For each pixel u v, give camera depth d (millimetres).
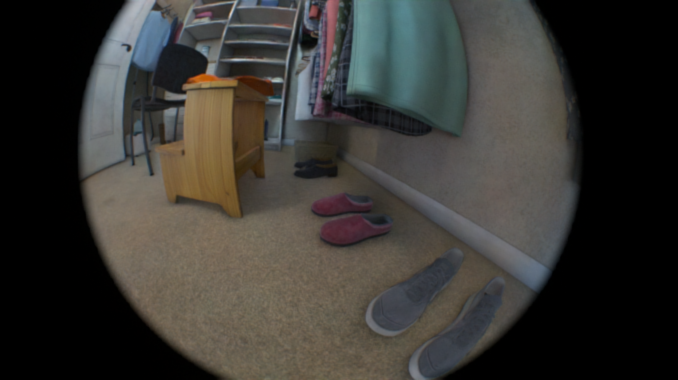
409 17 211
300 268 295
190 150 355
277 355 71
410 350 69
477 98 350
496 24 169
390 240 416
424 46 231
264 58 1514
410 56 233
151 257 124
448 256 254
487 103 314
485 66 288
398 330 115
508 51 175
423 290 170
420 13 210
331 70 332
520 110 193
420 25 218
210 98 340
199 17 823
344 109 313
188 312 74
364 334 131
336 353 90
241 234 364
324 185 816
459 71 286
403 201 688
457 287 185
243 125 719
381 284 255
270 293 209
